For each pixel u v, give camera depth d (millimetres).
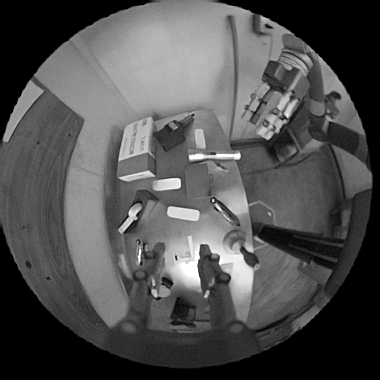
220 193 310
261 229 757
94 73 172
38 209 66
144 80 351
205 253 109
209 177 313
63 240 110
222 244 271
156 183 341
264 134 171
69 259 102
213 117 380
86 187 236
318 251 131
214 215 299
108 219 283
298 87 51
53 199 113
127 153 330
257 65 234
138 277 62
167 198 335
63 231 120
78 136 203
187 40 155
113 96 354
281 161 978
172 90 454
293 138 641
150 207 302
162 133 316
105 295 135
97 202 270
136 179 365
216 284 65
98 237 233
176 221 314
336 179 646
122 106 447
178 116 412
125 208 355
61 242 103
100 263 195
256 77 322
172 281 265
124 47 125
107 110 330
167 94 476
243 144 1073
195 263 272
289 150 835
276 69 53
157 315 215
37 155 67
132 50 158
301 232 309
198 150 309
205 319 184
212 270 79
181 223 310
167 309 225
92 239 208
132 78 316
